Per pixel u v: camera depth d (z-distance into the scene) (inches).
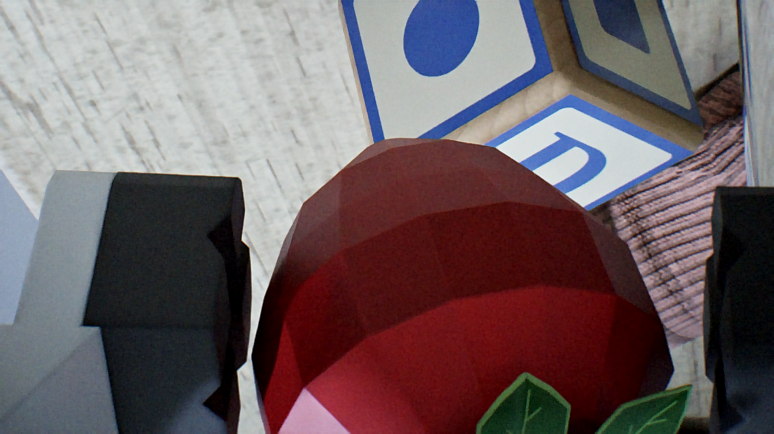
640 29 11.19
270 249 14.19
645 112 10.79
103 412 6.02
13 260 70.30
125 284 5.95
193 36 11.80
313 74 12.39
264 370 6.22
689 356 17.22
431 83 10.88
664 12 11.56
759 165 7.58
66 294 5.93
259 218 13.78
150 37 11.73
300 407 5.99
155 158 12.87
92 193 6.23
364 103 11.18
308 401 5.96
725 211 6.06
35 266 6.02
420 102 10.89
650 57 11.10
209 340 5.87
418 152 6.43
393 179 6.28
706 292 6.47
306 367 5.97
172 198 6.20
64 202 6.21
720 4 12.59
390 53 11.14
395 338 5.84
